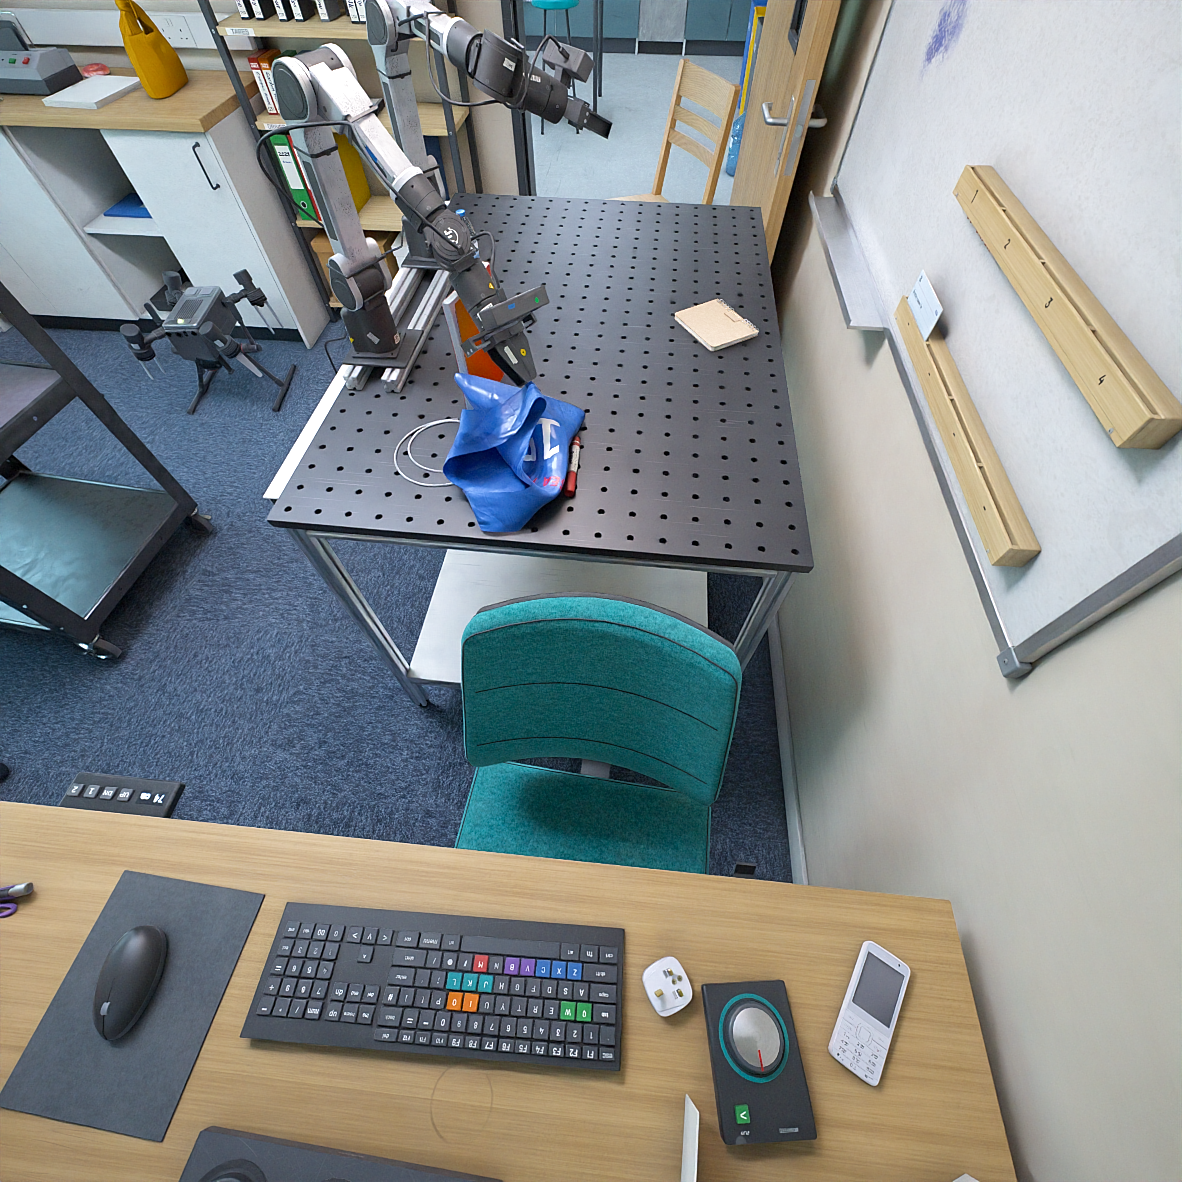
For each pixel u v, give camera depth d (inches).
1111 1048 20.47
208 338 78.75
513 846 38.58
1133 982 19.84
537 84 35.05
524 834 39.04
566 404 38.84
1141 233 21.30
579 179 146.65
